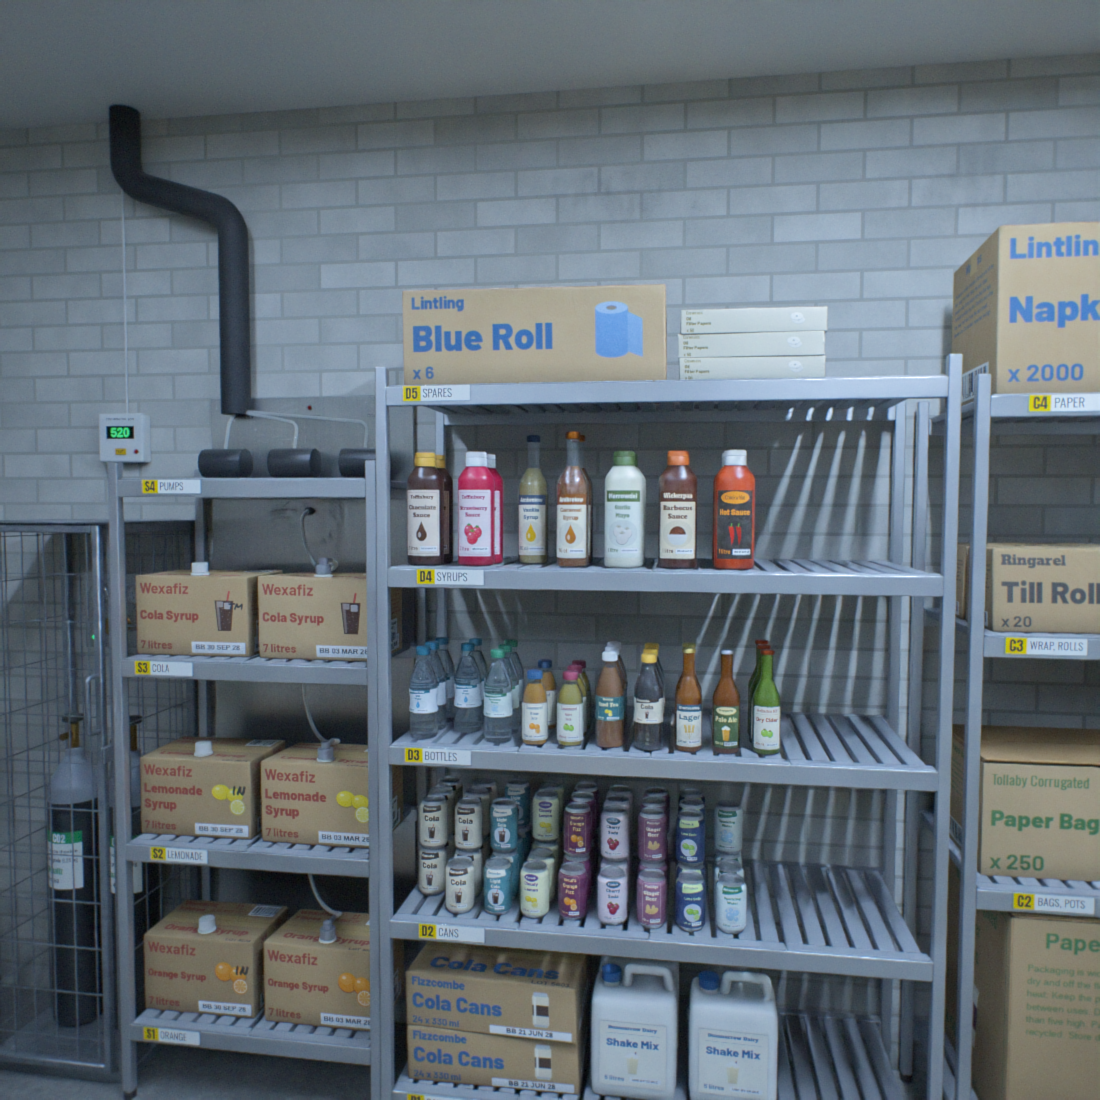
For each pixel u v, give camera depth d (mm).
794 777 1824
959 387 1735
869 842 2300
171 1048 2405
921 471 2185
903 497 2195
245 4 1927
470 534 1946
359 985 2147
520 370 1904
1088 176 2137
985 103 2163
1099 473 2168
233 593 2145
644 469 2338
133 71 2225
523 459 2387
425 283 2403
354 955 2148
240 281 2393
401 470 2416
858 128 2211
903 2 1912
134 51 2127
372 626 2032
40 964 2701
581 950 1914
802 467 2276
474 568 1908
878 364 2234
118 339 2551
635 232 2309
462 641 2440
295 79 2264
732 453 1856
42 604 2634
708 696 2344
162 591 2172
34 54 2143
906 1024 2262
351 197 2422
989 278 1812
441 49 2114
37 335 2590
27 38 2069
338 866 2077
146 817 2214
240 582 2140
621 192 2309
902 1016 2275
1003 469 2201
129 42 2086
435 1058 2022
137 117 2437
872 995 2319
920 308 2211
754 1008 1919
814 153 2231
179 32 2041
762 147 2249
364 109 2403
